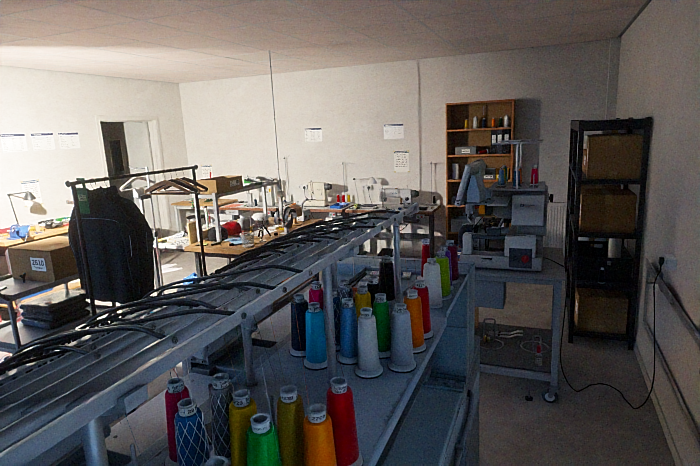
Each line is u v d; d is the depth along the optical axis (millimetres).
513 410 3131
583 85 5737
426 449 1253
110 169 7947
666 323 2924
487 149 6140
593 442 2787
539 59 5856
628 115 4673
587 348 3926
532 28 4655
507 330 3827
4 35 3908
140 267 3211
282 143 7427
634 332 3937
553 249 3661
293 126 7296
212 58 5520
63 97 6064
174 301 600
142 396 365
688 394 2437
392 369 929
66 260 3538
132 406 357
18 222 5516
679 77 2846
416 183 6755
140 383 374
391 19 3974
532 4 3697
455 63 6231
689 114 2609
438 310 1224
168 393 668
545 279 3012
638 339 3762
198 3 3225
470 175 3025
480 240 3442
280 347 1065
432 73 6365
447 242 1421
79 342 655
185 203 7705
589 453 2697
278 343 1086
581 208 3844
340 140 7054
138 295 3261
